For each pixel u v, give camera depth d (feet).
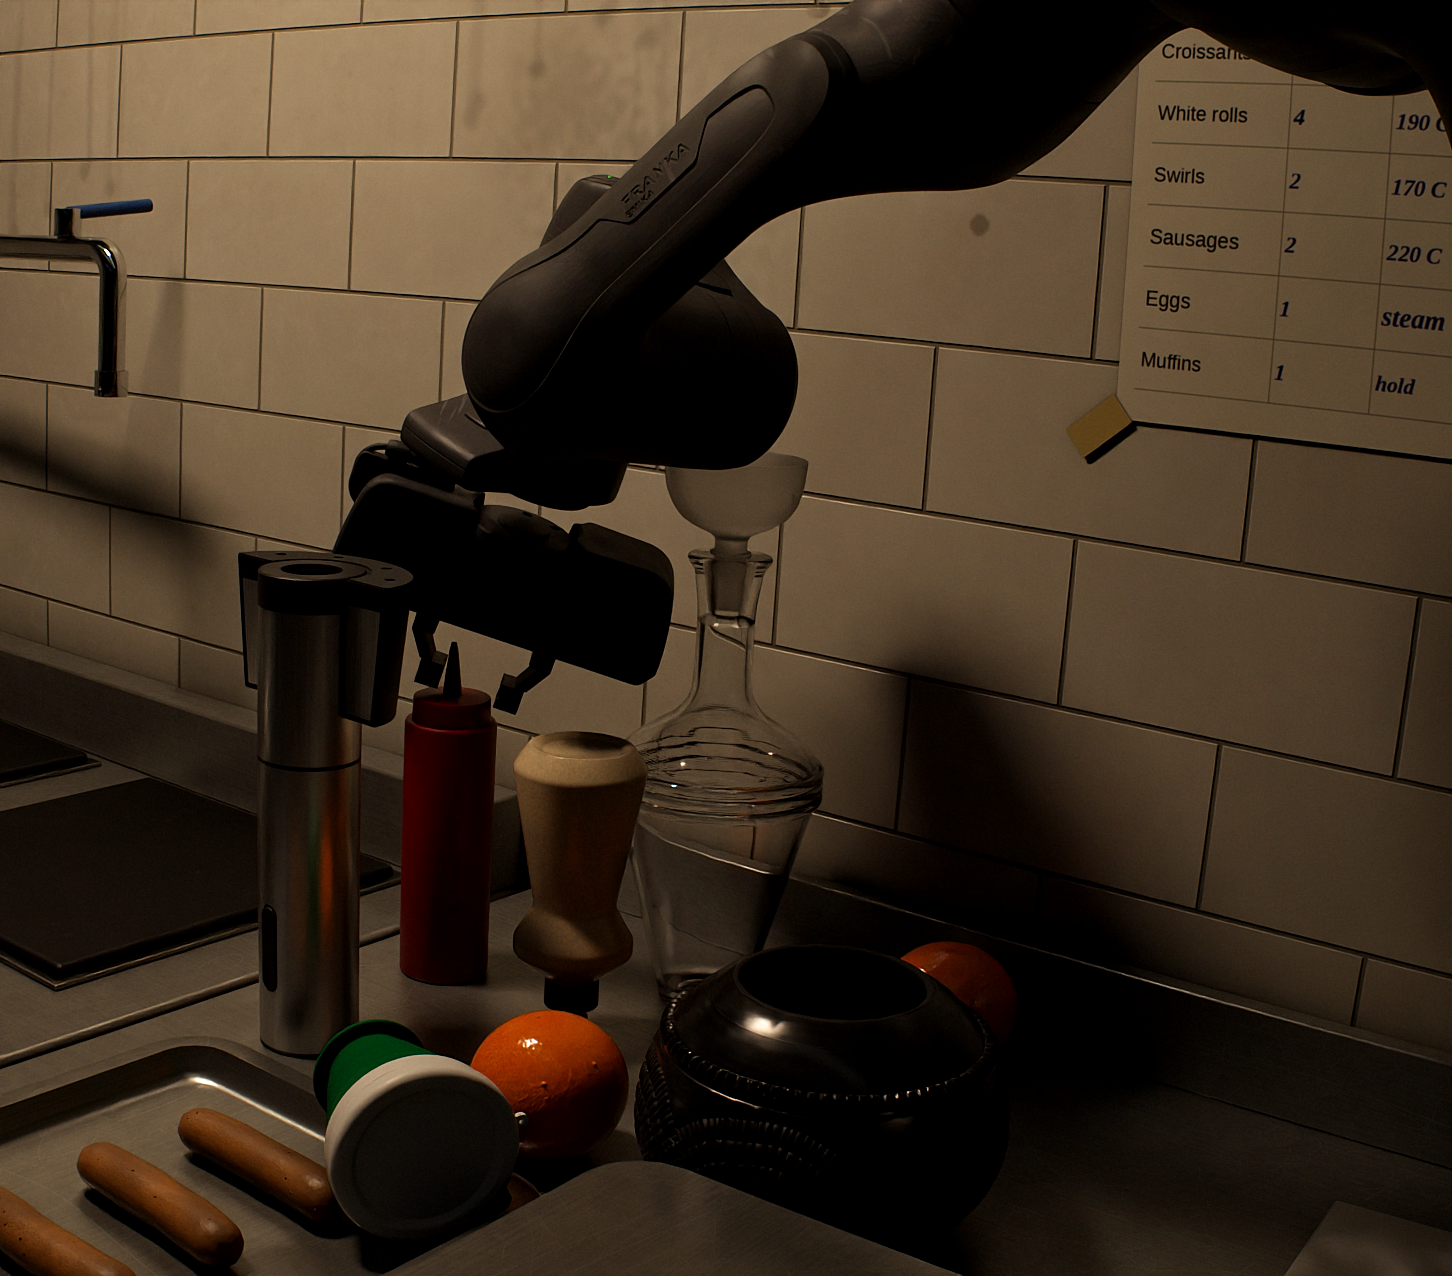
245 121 4.632
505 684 3.612
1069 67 2.532
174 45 4.768
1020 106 2.578
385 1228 2.652
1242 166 3.117
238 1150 2.795
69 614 5.381
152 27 4.816
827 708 3.806
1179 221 3.202
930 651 3.642
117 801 4.647
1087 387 3.363
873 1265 2.311
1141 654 3.372
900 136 2.605
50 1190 2.734
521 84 4.065
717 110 2.680
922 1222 2.576
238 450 4.807
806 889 3.818
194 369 4.876
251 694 4.908
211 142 4.722
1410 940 3.128
